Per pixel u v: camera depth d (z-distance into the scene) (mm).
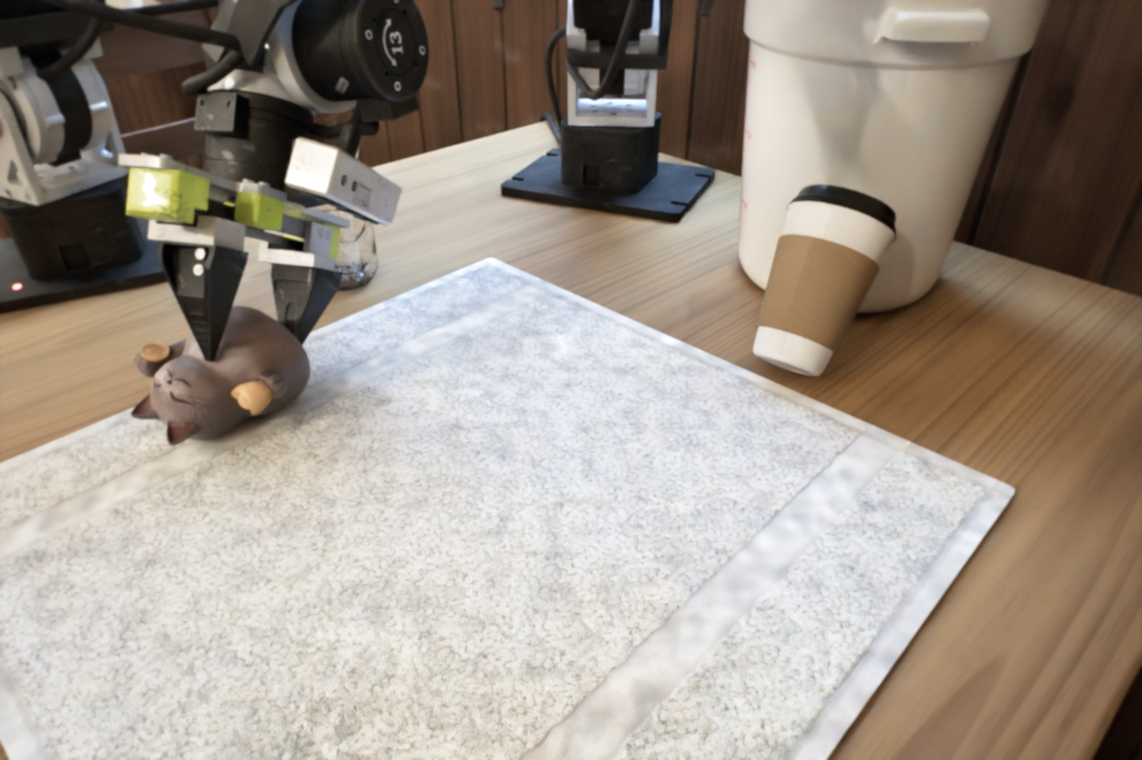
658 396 469
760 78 511
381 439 436
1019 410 462
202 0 548
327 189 393
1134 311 560
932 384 485
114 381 492
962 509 387
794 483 404
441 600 342
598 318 547
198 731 291
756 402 463
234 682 309
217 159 422
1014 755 287
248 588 348
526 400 466
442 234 678
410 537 373
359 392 474
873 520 381
